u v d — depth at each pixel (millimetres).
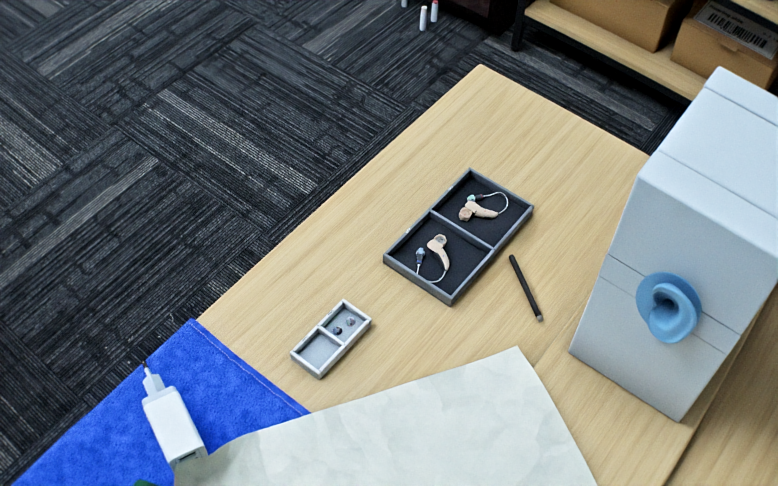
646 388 637
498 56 2093
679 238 516
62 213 1718
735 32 1798
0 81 1975
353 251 754
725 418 660
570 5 1984
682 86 1848
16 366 1482
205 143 1861
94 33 2099
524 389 654
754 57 1746
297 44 2090
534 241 770
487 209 779
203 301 1598
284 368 676
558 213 792
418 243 758
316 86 1992
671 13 1861
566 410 645
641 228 533
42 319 1551
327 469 619
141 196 1756
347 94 1979
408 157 829
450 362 686
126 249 1666
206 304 1594
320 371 664
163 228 1705
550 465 614
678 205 499
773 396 674
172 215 1727
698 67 1865
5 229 1683
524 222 781
